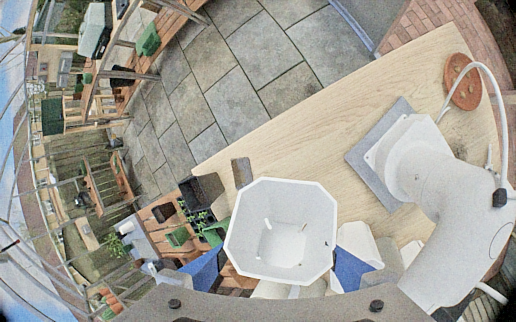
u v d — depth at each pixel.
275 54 1.199
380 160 0.255
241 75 1.353
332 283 0.247
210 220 0.626
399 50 0.236
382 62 0.261
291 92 1.213
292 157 0.388
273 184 0.183
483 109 0.146
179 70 1.634
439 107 0.217
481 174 0.055
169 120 1.818
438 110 0.220
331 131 0.340
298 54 1.127
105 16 0.797
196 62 1.522
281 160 0.400
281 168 0.404
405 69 0.240
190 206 0.442
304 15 1.030
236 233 0.164
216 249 0.139
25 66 0.593
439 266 0.065
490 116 0.134
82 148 2.060
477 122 0.163
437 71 0.202
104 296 0.796
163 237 0.920
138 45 1.500
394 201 0.285
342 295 0.054
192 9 1.155
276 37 1.164
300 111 0.361
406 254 0.263
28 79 0.726
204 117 1.591
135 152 2.307
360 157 0.309
